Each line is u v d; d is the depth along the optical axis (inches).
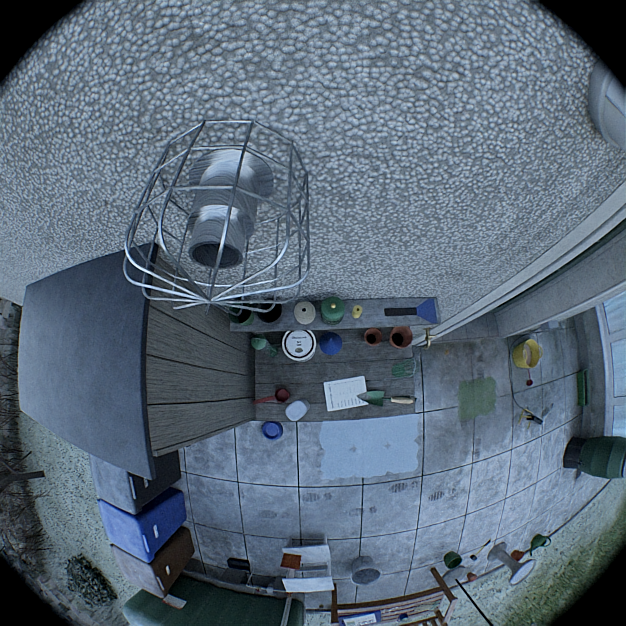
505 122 7.42
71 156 7.58
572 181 8.79
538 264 22.35
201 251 13.17
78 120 5.59
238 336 47.17
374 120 9.75
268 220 18.34
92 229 15.31
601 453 34.53
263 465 73.87
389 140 10.99
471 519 59.96
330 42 5.48
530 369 74.83
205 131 9.84
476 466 67.09
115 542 34.62
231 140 10.82
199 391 29.62
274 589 48.81
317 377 48.42
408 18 3.62
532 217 14.70
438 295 35.46
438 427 73.48
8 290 20.66
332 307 32.11
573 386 68.72
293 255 24.26
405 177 13.78
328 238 21.43
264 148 11.71
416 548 59.24
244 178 12.33
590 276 31.99
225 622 27.62
